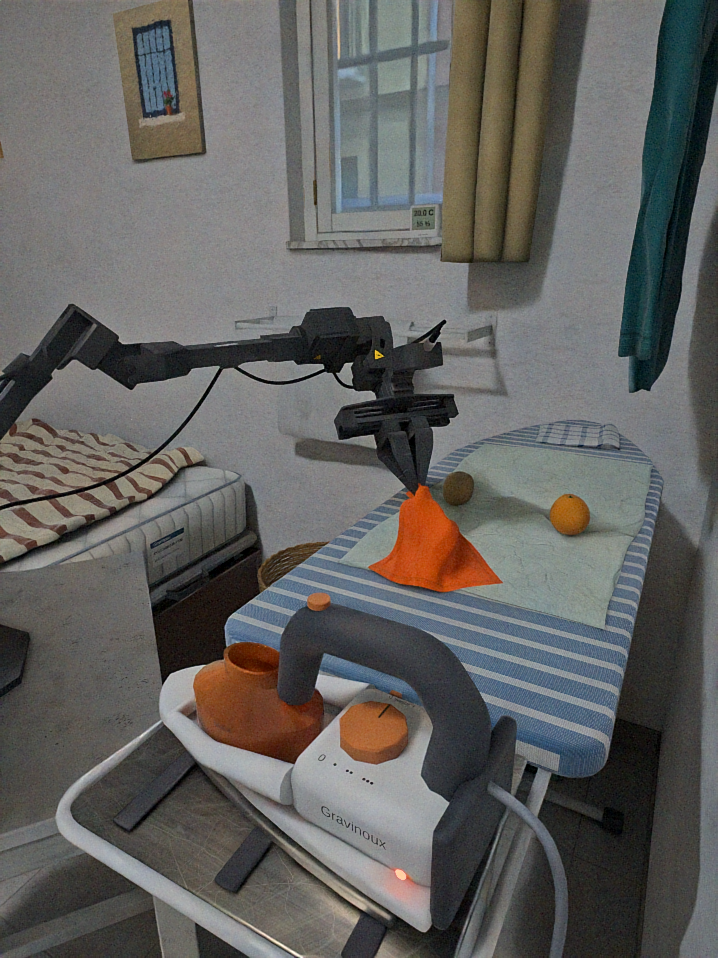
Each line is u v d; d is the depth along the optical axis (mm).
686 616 1338
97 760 528
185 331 1898
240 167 1630
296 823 359
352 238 1612
